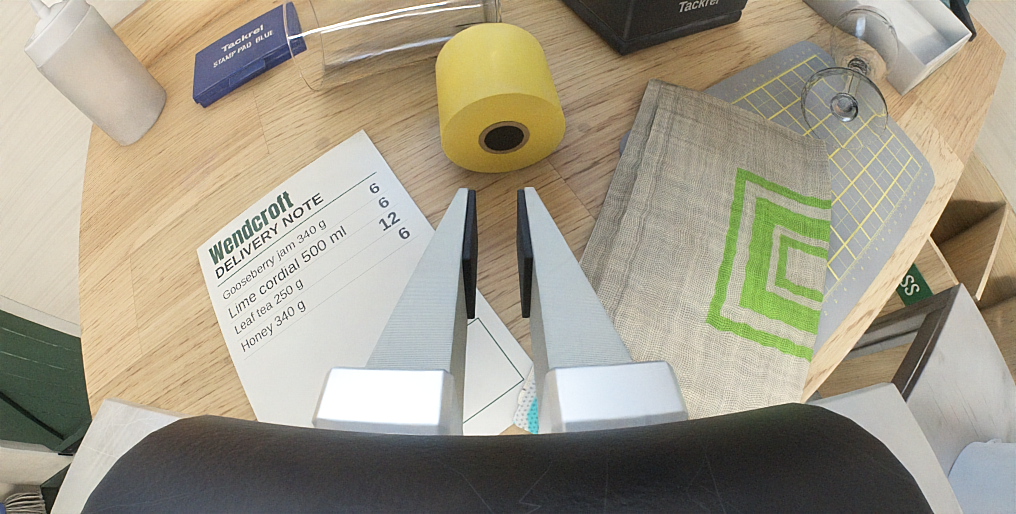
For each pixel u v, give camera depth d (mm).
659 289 204
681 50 282
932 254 486
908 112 259
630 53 281
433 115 264
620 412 52
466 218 103
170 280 227
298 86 286
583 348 66
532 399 188
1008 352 419
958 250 582
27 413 565
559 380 57
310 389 196
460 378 79
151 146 280
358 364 201
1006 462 168
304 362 202
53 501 804
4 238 311
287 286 219
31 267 380
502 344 202
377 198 238
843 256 208
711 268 205
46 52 161
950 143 246
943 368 278
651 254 212
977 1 358
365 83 281
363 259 223
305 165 255
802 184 221
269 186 250
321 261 224
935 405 264
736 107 252
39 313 439
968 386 264
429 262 86
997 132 450
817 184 217
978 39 334
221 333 212
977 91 280
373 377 57
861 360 753
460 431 65
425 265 85
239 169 258
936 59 232
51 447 711
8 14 160
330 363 201
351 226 232
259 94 288
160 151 276
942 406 262
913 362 311
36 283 404
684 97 254
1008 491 145
